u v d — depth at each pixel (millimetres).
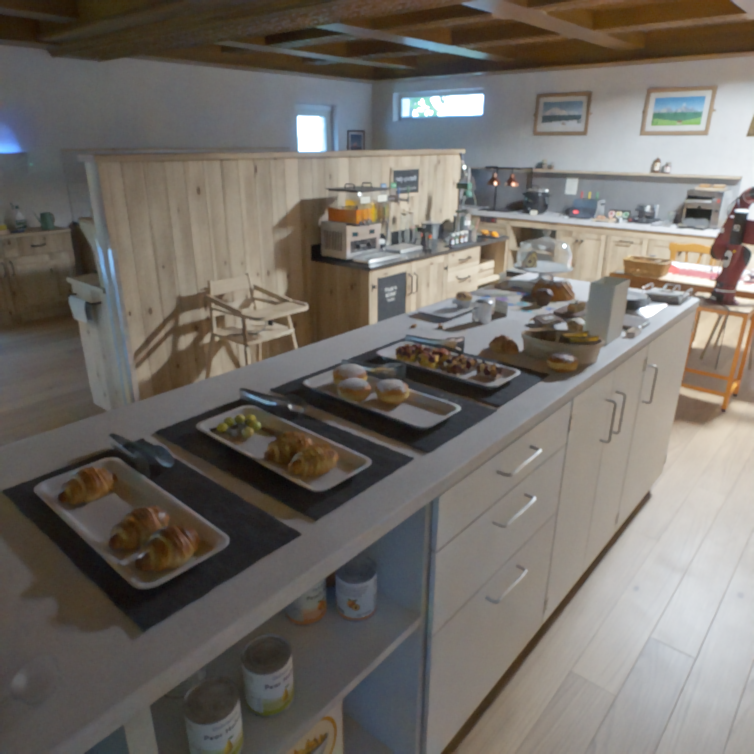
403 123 9258
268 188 4128
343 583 1394
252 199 4049
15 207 5955
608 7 5405
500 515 1619
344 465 1344
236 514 1174
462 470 1377
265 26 4316
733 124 6503
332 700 1227
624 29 5475
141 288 3594
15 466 1356
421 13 5230
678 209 7075
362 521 1165
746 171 6544
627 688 2025
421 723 1600
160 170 3505
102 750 949
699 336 5692
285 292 4479
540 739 1852
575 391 1827
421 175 5377
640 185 7274
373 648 1351
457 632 1589
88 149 6448
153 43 5107
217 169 3790
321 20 4080
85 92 6303
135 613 927
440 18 5127
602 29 5507
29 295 5979
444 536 1393
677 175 6867
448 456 1406
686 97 6709
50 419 3956
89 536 1071
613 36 5931
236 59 7225
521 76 7863
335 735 1448
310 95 8570
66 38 5439
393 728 1656
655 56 6555
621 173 7256
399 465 1354
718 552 2698
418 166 5288
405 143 9336
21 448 1435
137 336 3651
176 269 3746
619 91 7148
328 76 8326
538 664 2117
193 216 3742
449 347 2033
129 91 6643
